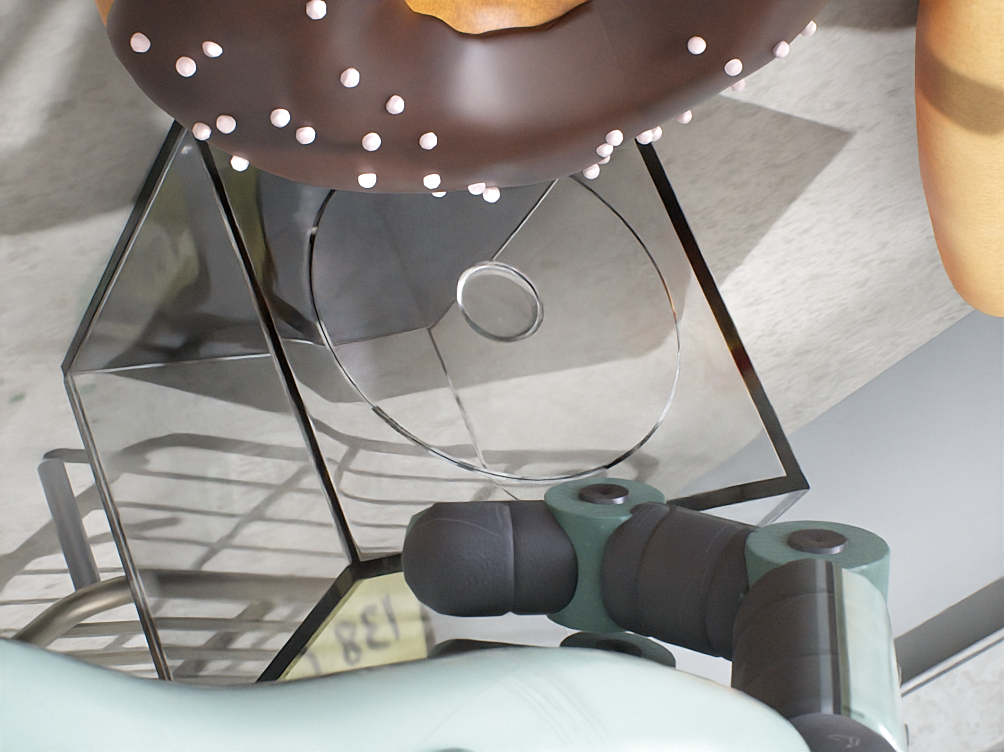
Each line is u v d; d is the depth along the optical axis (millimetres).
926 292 496
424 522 216
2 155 307
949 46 330
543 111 265
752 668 181
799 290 466
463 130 261
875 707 171
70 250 337
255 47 230
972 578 541
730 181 404
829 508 571
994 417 539
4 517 420
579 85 266
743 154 395
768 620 188
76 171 318
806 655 178
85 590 379
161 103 250
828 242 448
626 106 268
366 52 240
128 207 332
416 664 148
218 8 225
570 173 280
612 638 222
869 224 447
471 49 260
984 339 541
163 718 133
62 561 451
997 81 331
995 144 352
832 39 367
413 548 215
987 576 538
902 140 415
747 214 420
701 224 416
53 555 446
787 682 173
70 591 468
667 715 151
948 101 344
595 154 275
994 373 539
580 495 218
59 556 448
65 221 329
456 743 141
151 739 131
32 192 318
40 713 128
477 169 267
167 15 229
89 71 296
